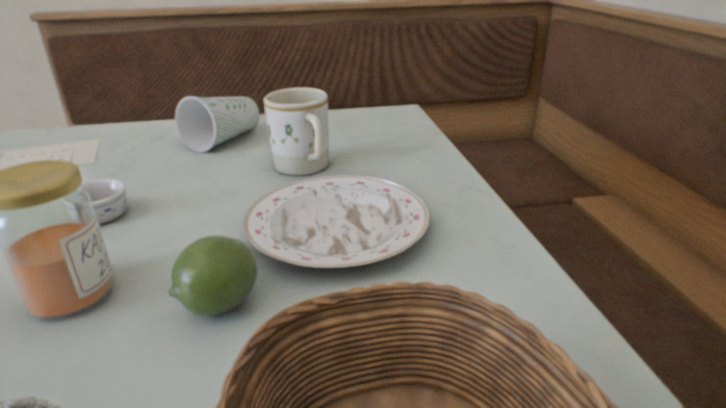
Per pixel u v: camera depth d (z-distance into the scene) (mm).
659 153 1007
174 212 565
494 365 303
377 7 1329
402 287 323
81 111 1330
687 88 924
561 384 267
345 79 1394
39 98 1355
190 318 404
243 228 531
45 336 388
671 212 1040
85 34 1280
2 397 336
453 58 1416
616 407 236
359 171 657
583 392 255
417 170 657
